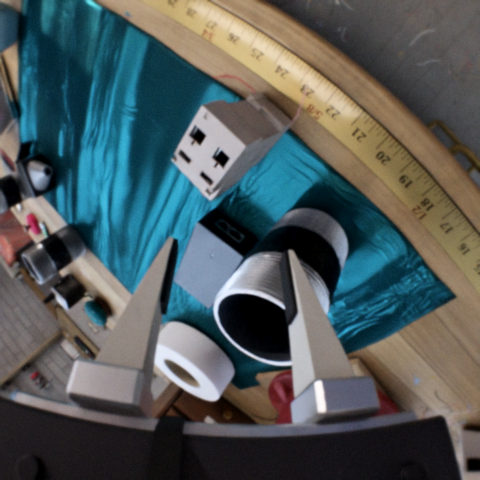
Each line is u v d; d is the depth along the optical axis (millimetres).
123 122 299
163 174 310
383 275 237
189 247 298
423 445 56
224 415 522
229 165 163
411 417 72
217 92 226
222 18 188
